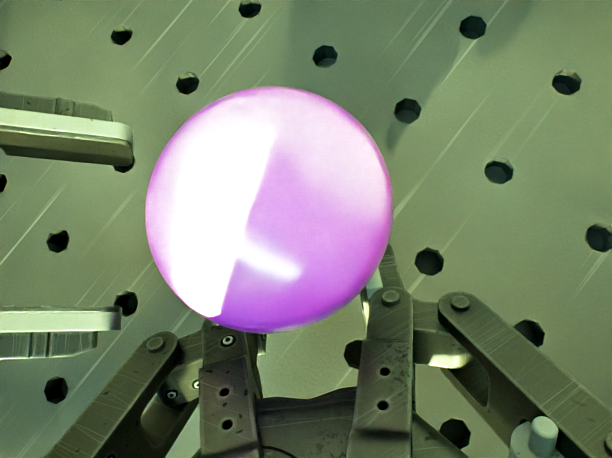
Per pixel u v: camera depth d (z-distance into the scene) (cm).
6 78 25.4
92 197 23.4
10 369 22.3
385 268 15.3
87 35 25.2
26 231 23.5
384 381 10.3
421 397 19.4
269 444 10.1
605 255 19.4
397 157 21.4
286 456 9.8
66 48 25.2
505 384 10.7
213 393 10.8
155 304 21.8
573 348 18.9
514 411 10.7
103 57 24.8
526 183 20.4
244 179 10.2
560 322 19.2
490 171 21.9
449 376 13.4
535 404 9.8
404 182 21.2
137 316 21.9
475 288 19.9
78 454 10.5
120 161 15.3
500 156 20.8
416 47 22.3
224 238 10.1
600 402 9.7
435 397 19.3
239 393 10.6
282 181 10.1
